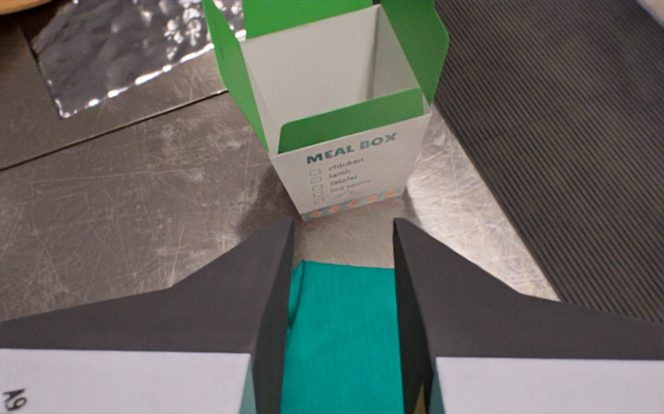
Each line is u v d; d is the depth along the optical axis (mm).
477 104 1586
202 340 78
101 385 68
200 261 412
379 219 416
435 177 430
